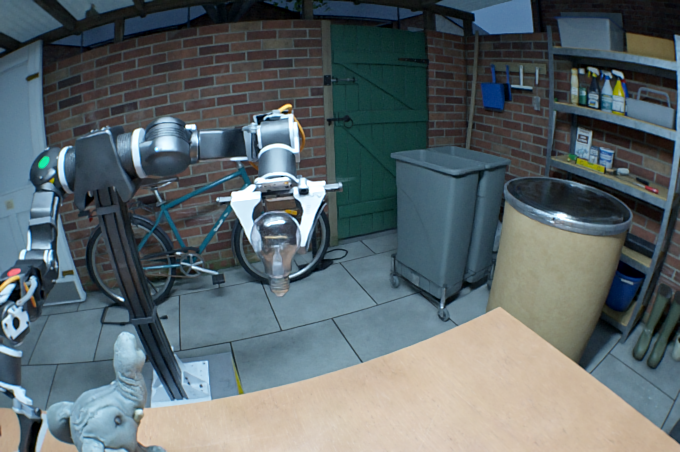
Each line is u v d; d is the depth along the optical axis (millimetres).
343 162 2673
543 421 440
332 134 2540
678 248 1211
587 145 1756
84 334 1636
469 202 1718
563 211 960
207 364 965
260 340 1778
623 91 1339
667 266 1298
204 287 2279
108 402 282
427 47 2595
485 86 2540
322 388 589
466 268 2026
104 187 553
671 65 852
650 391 974
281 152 482
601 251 871
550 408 463
